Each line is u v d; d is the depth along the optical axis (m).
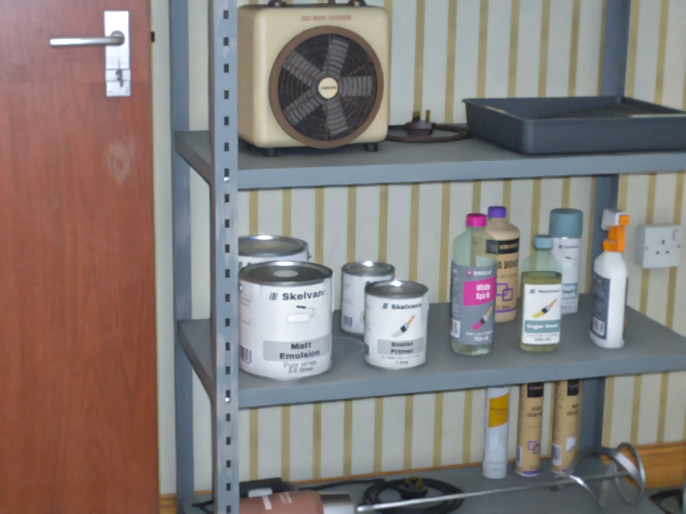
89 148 2.276
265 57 2.143
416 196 2.637
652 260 2.781
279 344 2.194
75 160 2.274
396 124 2.590
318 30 2.152
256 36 2.136
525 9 2.609
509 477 2.736
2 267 2.282
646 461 2.921
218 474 2.179
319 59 2.177
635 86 2.716
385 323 2.251
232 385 2.149
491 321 2.341
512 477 2.736
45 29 2.209
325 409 2.691
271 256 2.360
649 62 2.712
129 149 2.295
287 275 2.234
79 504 2.422
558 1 2.625
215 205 2.071
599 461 2.825
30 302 2.310
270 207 2.558
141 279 2.356
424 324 2.278
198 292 2.557
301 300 2.182
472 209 2.678
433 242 2.671
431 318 2.569
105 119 2.272
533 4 2.611
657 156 2.272
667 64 2.724
